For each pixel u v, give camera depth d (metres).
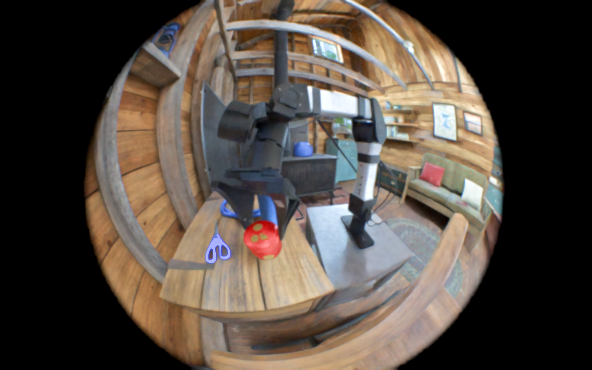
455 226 0.070
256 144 0.171
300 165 1.136
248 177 0.132
